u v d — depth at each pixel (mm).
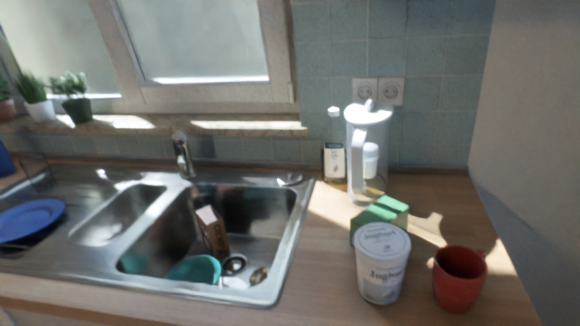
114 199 993
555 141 892
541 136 893
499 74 845
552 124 873
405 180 965
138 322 607
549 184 949
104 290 666
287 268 683
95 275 702
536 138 898
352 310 586
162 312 609
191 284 662
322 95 966
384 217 698
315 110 991
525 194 978
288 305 605
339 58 908
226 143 1108
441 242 724
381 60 888
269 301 612
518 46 807
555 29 776
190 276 901
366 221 690
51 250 785
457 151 960
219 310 605
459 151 959
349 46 888
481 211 809
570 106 845
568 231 1004
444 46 841
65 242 810
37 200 976
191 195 1034
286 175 1029
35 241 831
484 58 835
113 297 648
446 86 885
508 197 993
